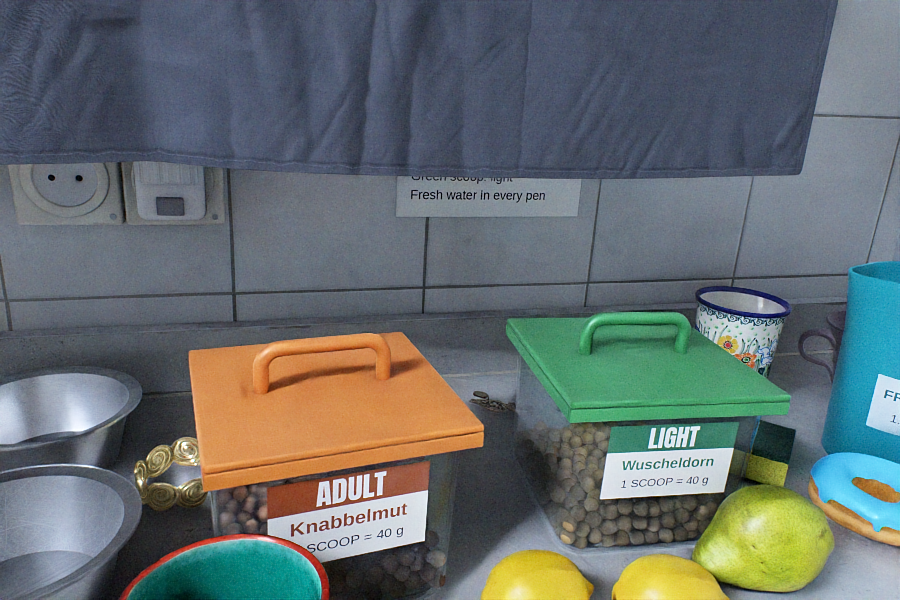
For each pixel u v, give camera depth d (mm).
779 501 471
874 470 594
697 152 519
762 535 464
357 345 455
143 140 426
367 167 454
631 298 851
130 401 585
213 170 645
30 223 619
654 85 492
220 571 367
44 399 624
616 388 479
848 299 635
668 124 505
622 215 811
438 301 782
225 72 415
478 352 794
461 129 464
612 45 475
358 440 394
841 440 654
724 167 530
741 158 532
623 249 826
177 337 695
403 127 453
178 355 701
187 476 579
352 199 719
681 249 848
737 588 490
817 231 895
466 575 485
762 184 850
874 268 661
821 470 584
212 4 401
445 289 779
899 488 576
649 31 479
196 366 475
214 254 699
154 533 510
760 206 859
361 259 742
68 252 662
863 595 493
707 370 519
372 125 446
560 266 810
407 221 742
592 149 495
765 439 629
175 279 696
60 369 633
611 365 517
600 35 470
